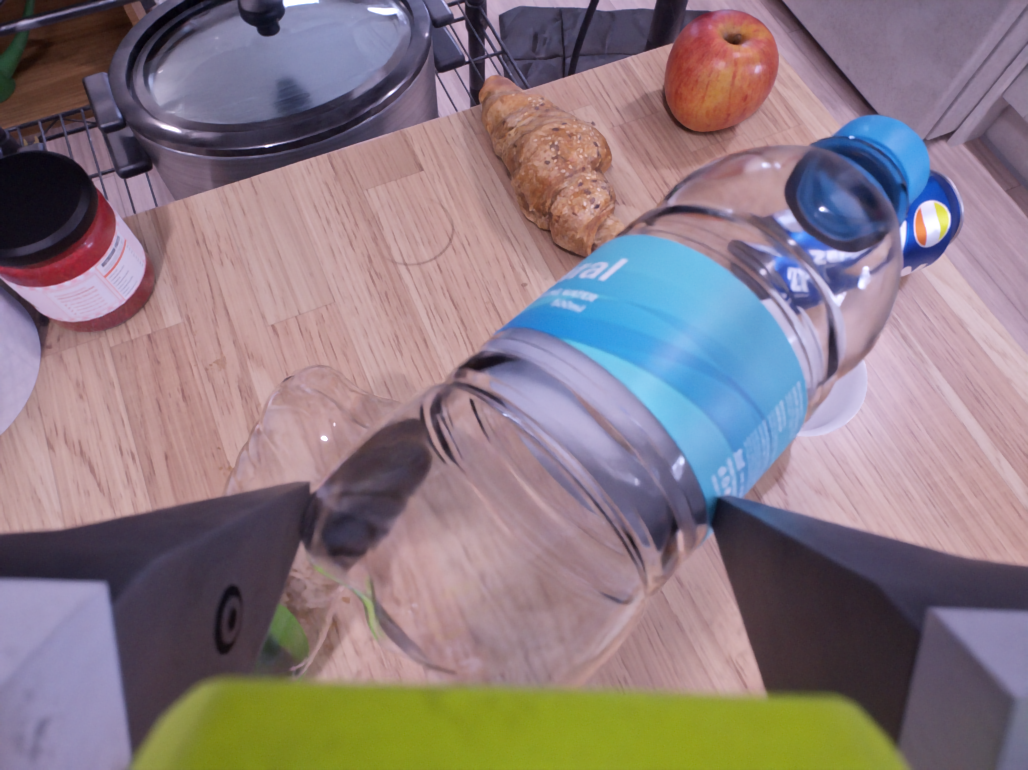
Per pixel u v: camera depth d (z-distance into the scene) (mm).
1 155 849
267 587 103
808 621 84
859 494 382
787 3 1783
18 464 377
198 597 79
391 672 341
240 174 669
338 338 411
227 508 97
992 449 395
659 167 468
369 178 458
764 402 123
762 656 99
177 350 406
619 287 126
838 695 76
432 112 765
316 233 440
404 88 683
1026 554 372
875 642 69
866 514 378
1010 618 60
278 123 655
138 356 404
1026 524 378
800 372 128
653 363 116
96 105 651
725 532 117
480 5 973
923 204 384
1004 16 1313
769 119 488
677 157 472
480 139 474
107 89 659
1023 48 1444
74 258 356
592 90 494
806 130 484
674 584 361
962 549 372
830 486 384
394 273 430
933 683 60
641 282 126
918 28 1477
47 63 1604
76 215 346
